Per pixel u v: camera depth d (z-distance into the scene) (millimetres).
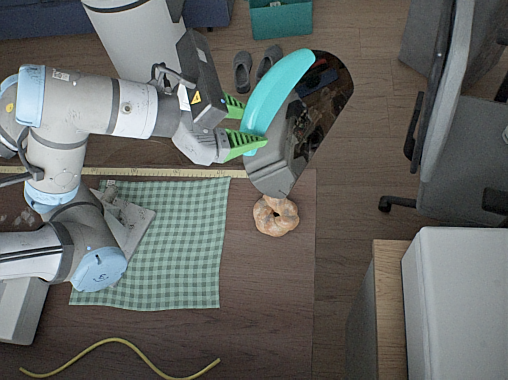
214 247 806
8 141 495
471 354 510
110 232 651
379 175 1692
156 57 1596
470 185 1114
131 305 764
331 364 1353
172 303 758
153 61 1606
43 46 2364
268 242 800
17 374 719
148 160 1296
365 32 2124
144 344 726
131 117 433
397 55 2019
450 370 504
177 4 1473
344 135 1810
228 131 502
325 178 1712
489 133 1191
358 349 976
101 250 603
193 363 702
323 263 1532
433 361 517
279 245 794
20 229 874
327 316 1434
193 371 695
